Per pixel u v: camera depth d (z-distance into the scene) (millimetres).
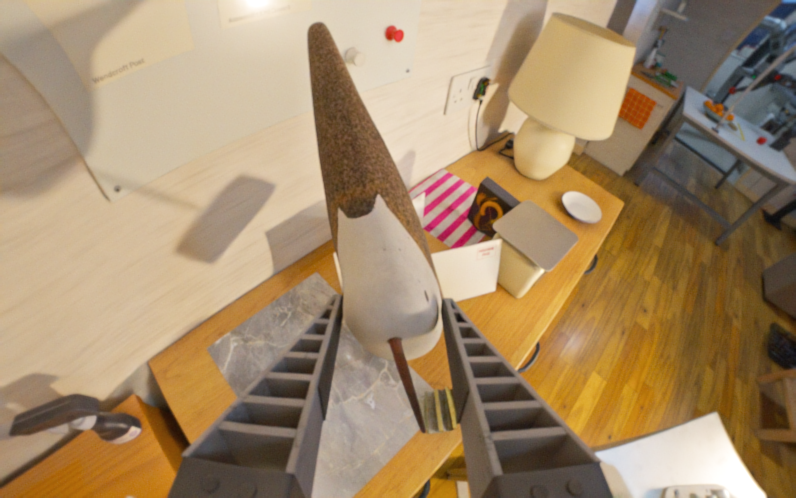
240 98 311
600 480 65
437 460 406
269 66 311
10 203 191
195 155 313
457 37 509
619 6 1936
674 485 413
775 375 1274
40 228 221
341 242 148
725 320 1625
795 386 1200
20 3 142
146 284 367
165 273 382
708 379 1368
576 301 1620
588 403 1285
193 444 71
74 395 275
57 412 256
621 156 2354
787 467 1100
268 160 403
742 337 1551
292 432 79
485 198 607
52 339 283
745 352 1483
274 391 101
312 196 514
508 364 108
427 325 135
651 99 1902
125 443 371
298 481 71
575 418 1242
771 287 1730
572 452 78
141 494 333
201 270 430
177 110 268
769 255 2123
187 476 62
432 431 419
